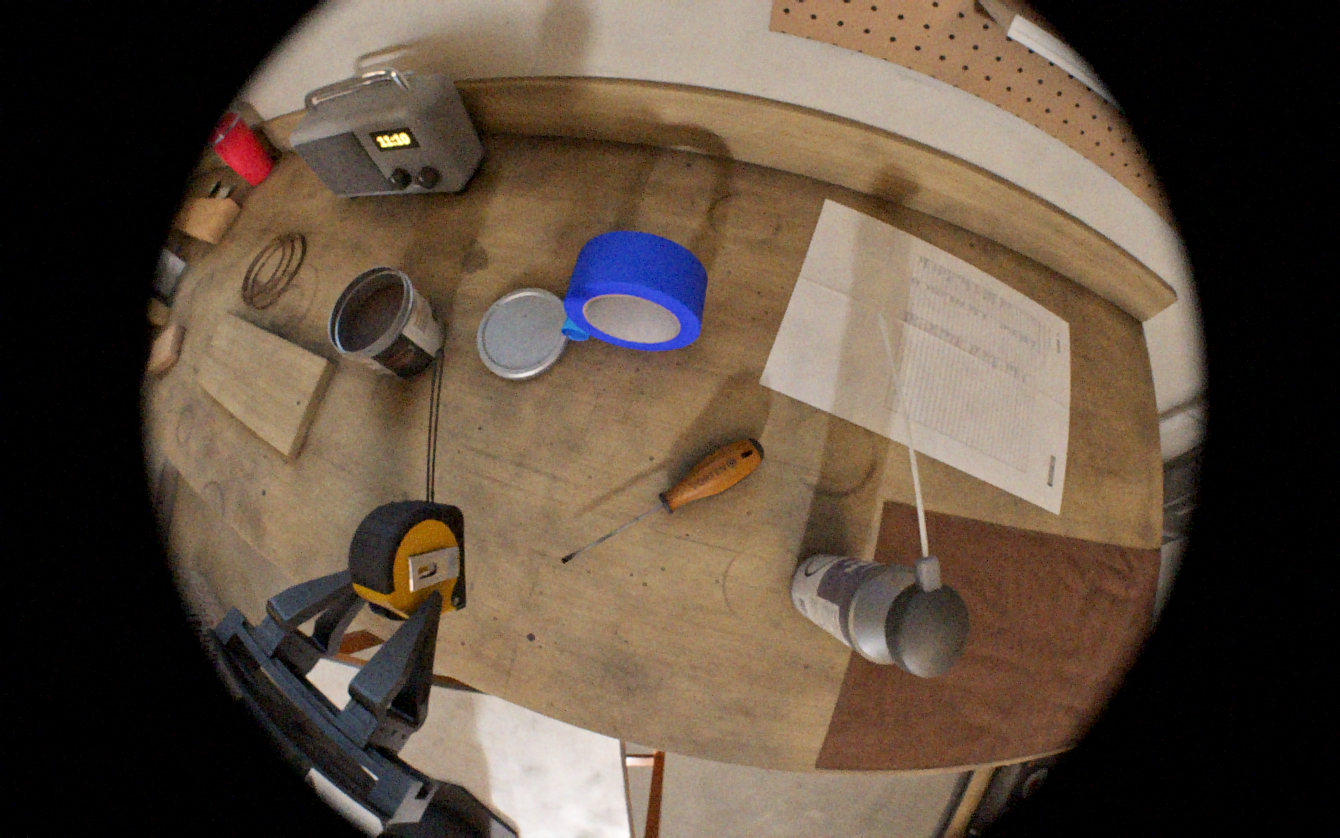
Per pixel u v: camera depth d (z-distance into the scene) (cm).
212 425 36.4
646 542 33.2
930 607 15.5
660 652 30.3
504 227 43.7
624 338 36.7
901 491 34.1
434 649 17.7
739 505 34.1
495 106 44.5
